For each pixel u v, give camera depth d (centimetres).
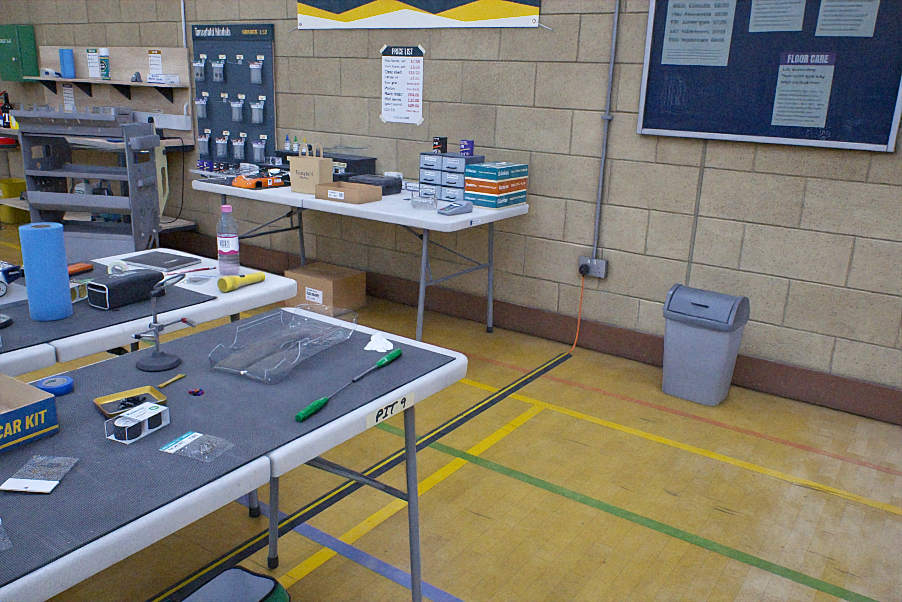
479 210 364.1
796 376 337.2
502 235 412.7
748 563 221.1
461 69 404.8
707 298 324.8
